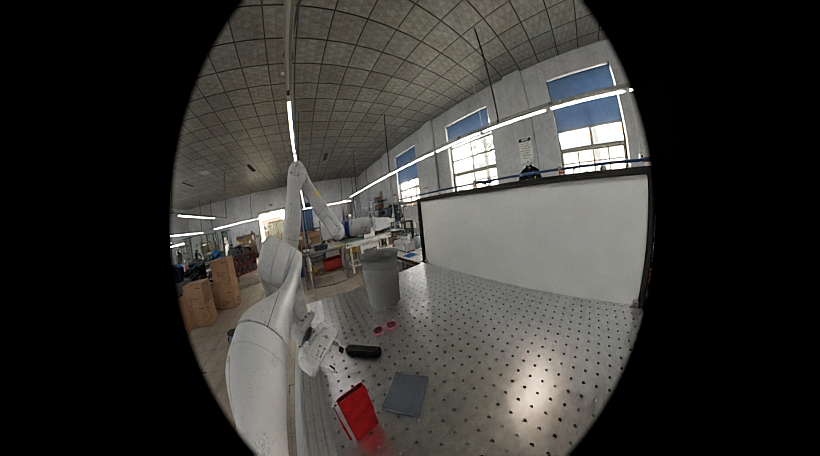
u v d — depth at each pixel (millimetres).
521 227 906
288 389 1073
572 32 1520
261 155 4983
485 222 1139
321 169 9725
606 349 265
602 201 465
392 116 5665
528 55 2649
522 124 3531
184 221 4607
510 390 372
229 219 7678
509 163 4164
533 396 313
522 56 2739
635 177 291
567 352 377
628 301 322
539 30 1870
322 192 12609
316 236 5687
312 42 1974
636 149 1236
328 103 3944
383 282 1027
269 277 263
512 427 260
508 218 980
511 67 3217
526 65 3006
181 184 2693
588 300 529
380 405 423
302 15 1409
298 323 408
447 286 1208
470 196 1225
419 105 5203
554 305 643
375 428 342
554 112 2844
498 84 3908
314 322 908
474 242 1244
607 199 439
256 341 121
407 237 2891
